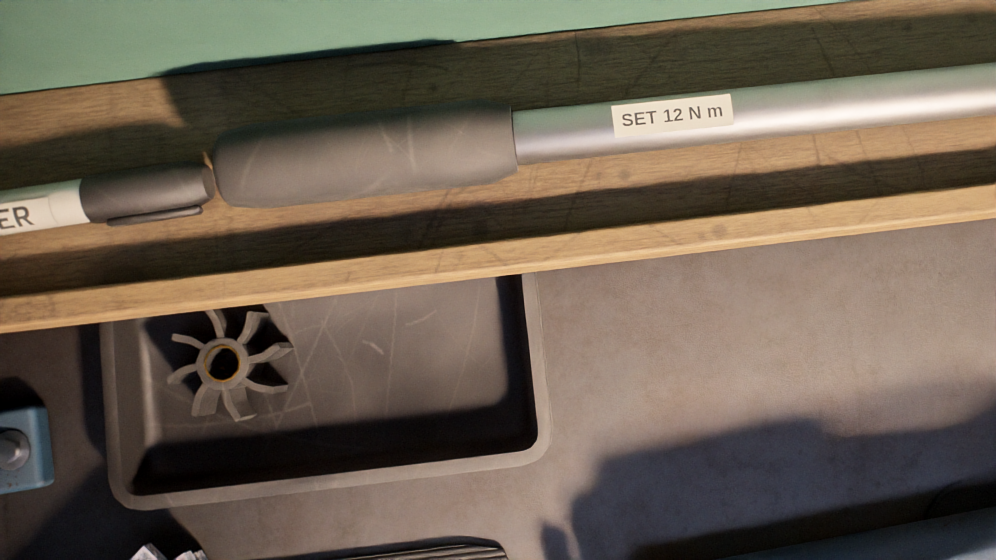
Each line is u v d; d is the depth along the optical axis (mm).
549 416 518
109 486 531
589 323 549
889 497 542
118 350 519
